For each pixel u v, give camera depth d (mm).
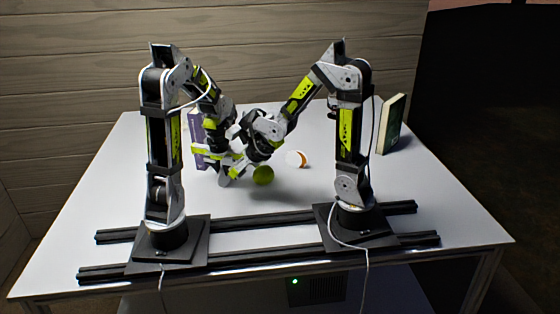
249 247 917
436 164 1232
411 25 1725
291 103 819
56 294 815
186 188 1141
